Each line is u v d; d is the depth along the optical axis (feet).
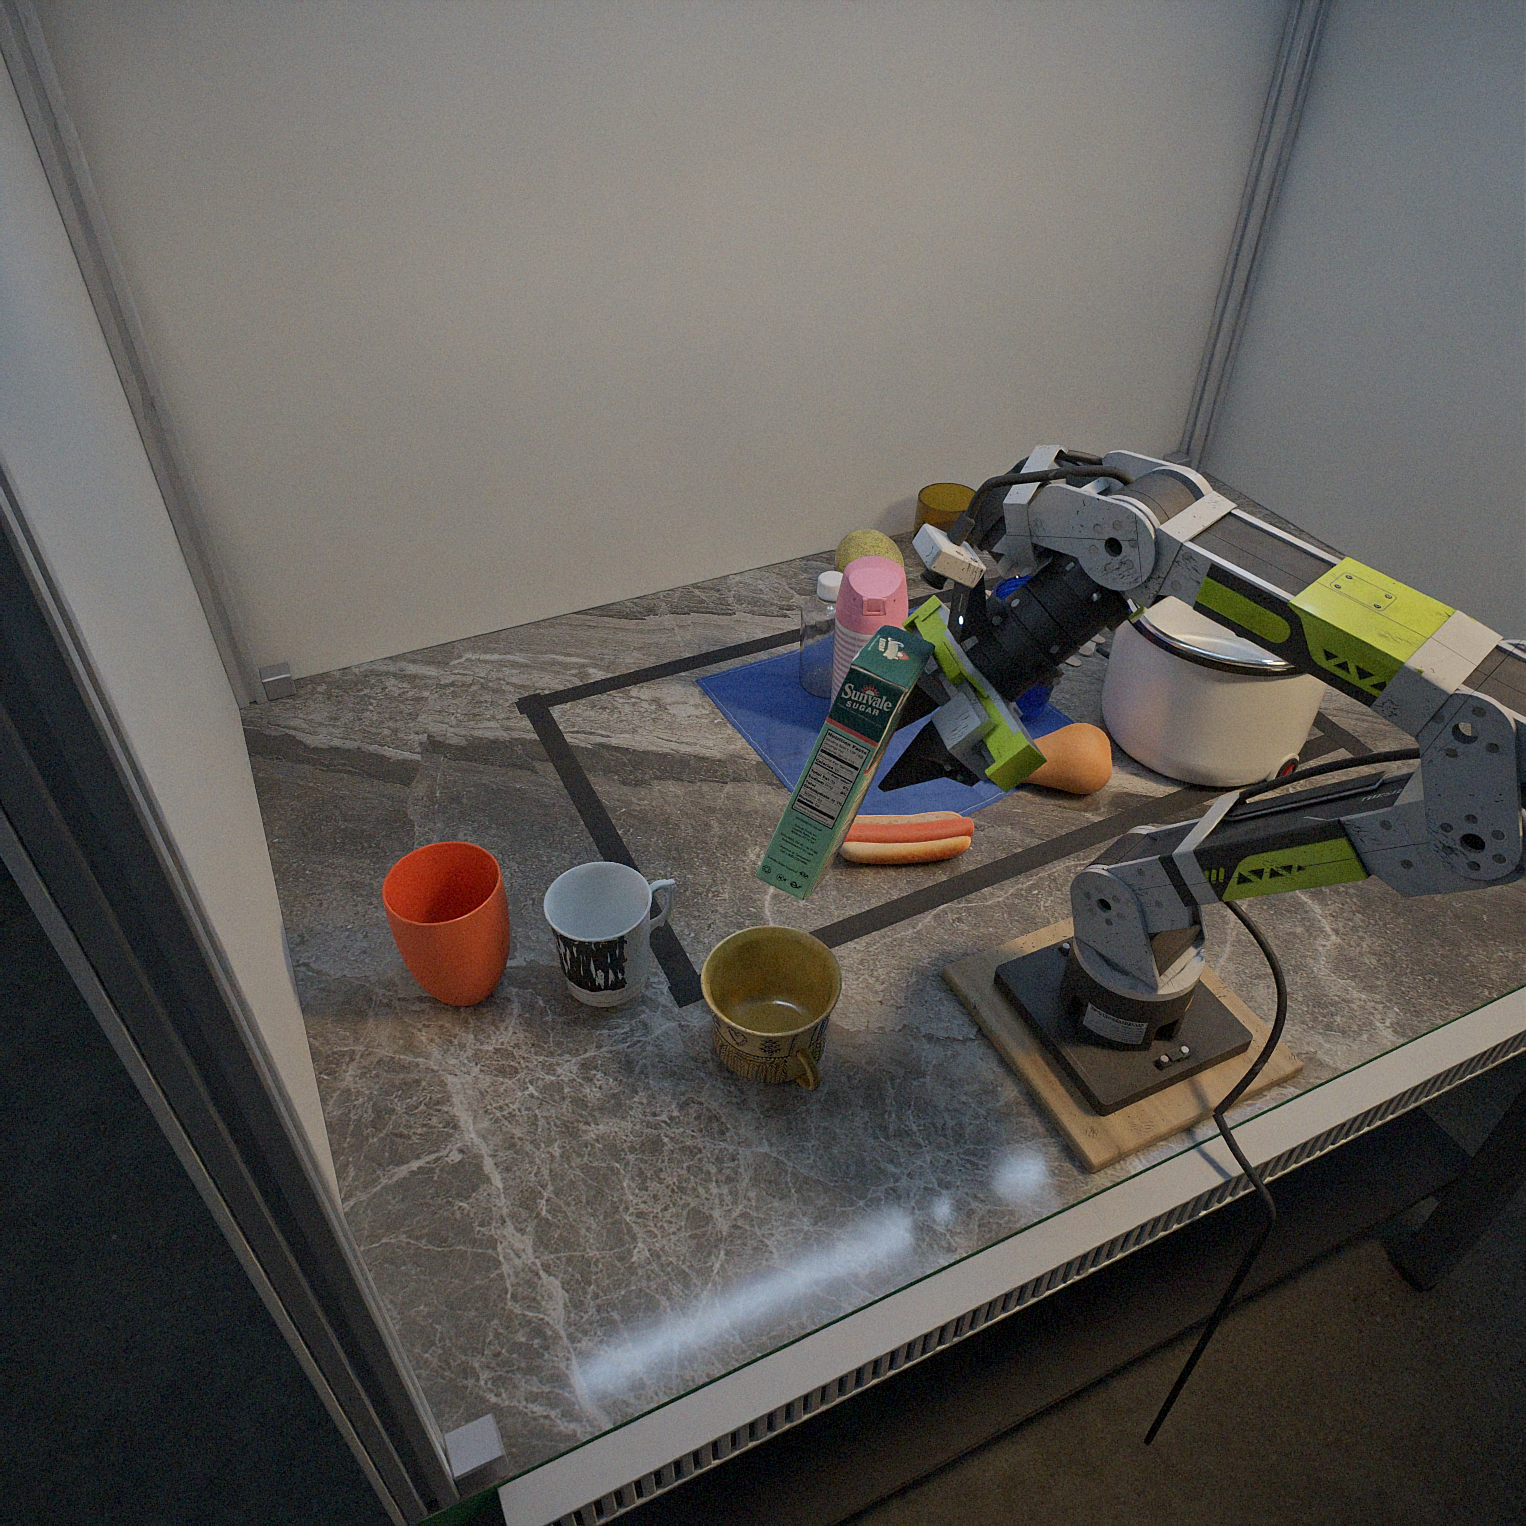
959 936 3.265
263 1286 1.542
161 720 2.100
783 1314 2.459
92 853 1.081
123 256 3.206
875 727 2.353
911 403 4.632
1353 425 4.668
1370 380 4.544
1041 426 4.995
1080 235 4.508
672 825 3.608
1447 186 4.063
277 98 3.145
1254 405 5.094
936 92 3.924
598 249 3.749
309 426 3.687
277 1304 1.579
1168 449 5.411
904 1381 4.370
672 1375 2.364
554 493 4.192
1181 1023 2.879
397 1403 1.874
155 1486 4.784
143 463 3.251
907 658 2.424
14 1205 5.725
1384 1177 5.015
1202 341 5.105
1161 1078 2.803
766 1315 2.457
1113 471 2.256
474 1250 2.564
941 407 4.707
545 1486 2.218
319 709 4.054
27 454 1.590
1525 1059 6.404
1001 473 5.055
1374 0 4.117
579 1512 2.240
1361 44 4.205
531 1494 2.208
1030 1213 2.634
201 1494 4.763
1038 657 2.436
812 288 4.153
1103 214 4.496
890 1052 2.966
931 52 3.837
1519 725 1.845
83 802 1.047
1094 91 4.173
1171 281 4.834
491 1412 2.309
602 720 4.011
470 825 3.606
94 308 3.167
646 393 4.117
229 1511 4.716
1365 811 2.168
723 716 4.030
